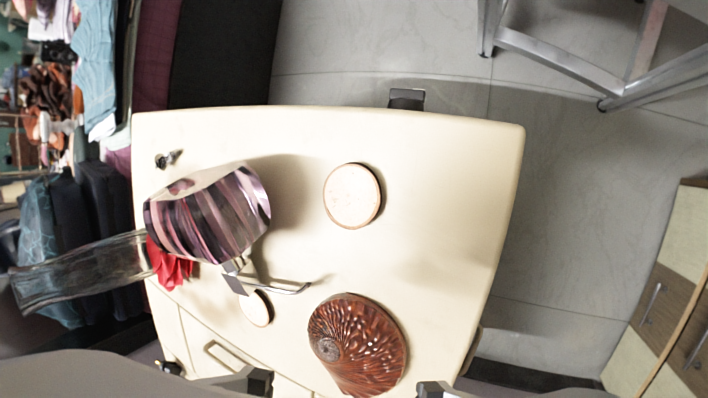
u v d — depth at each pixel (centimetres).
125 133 44.8
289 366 25.3
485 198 15.4
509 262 65.6
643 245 49.2
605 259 54.3
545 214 60.1
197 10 52.8
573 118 53.5
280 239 22.4
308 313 22.6
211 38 59.8
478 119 15.0
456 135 15.5
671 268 40.3
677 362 31.7
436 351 18.2
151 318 58.0
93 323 43.9
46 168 128.2
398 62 69.2
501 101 60.4
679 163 42.4
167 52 51.2
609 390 48.0
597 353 56.8
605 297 55.0
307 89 82.0
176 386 5.7
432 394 9.8
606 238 53.7
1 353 29.2
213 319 30.0
